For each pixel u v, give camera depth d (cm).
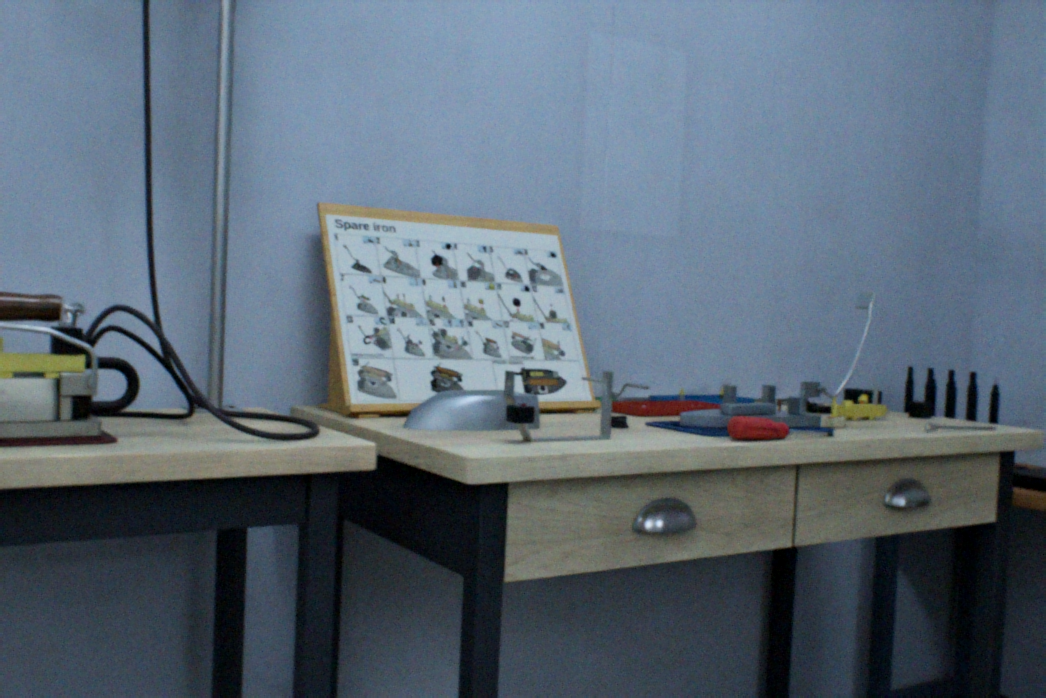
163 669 151.1
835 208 222.3
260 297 155.6
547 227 178.2
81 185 141.3
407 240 161.9
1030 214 238.8
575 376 169.6
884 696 226.9
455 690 178.0
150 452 106.5
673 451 128.6
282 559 159.9
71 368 111.0
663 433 143.8
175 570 151.2
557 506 123.8
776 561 212.8
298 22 156.3
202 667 154.1
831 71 219.1
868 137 226.6
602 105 187.6
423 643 174.1
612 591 195.4
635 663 199.5
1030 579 237.5
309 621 120.0
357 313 152.5
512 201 178.5
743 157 207.0
